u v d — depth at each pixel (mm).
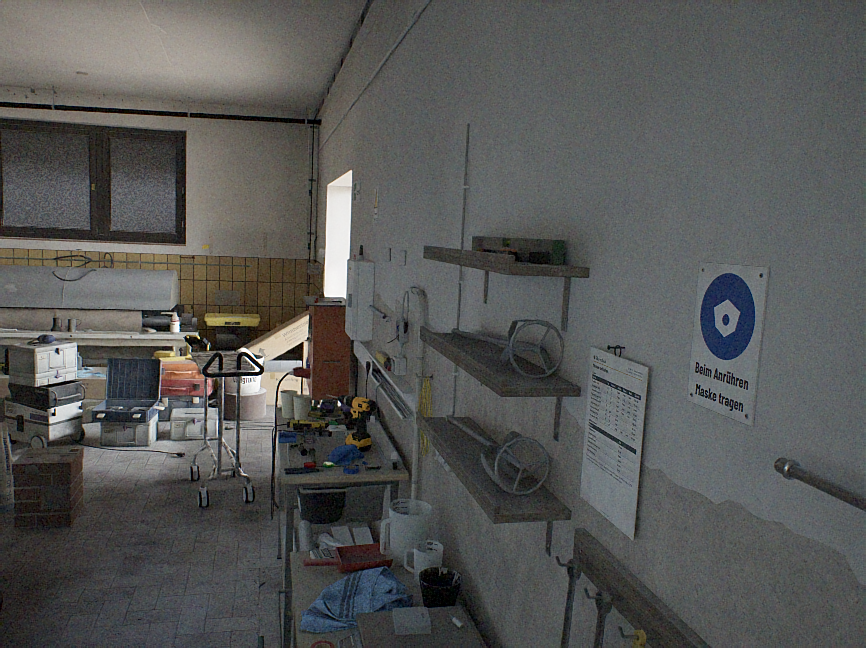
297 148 8585
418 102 3028
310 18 4763
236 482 5188
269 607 3506
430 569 2173
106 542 4126
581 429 1434
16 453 5591
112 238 8401
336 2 4402
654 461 1170
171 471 5353
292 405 3737
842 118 802
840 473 795
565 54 1548
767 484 909
